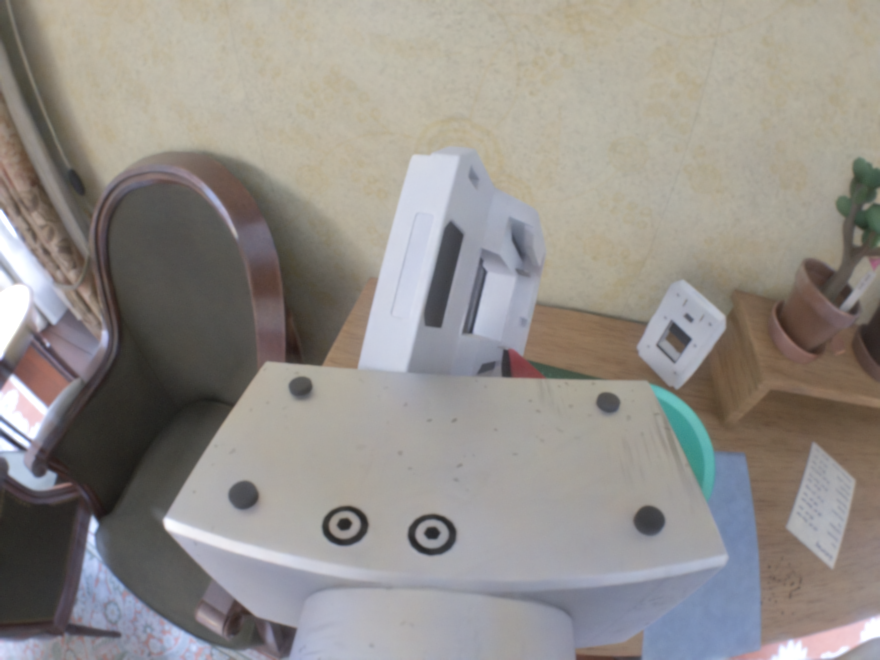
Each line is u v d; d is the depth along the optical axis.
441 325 0.115
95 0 0.278
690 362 0.388
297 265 0.625
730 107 0.273
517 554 0.054
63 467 0.508
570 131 0.355
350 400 0.086
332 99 0.387
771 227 0.346
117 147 0.499
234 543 0.052
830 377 0.292
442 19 0.297
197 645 0.694
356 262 0.585
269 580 0.057
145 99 0.416
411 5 0.291
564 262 0.485
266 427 0.077
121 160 0.522
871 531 0.241
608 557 0.052
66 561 0.540
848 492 0.286
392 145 0.420
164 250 0.546
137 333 0.659
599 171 0.378
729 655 0.207
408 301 0.098
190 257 0.536
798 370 0.303
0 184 0.405
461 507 0.062
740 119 0.277
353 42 0.330
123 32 0.326
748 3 0.191
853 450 0.324
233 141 0.457
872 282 0.321
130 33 0.328
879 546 0.223
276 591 0.061
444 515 0.061
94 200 0.631
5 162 0.366
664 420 0.079
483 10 0.282
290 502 0.061
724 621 0.233
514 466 0.070
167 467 0.665
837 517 0.270
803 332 0.289
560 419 0.081
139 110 0.433
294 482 0.065
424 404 0.086
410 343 0.097
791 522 0.285
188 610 0.479
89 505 0.562
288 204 0.526
